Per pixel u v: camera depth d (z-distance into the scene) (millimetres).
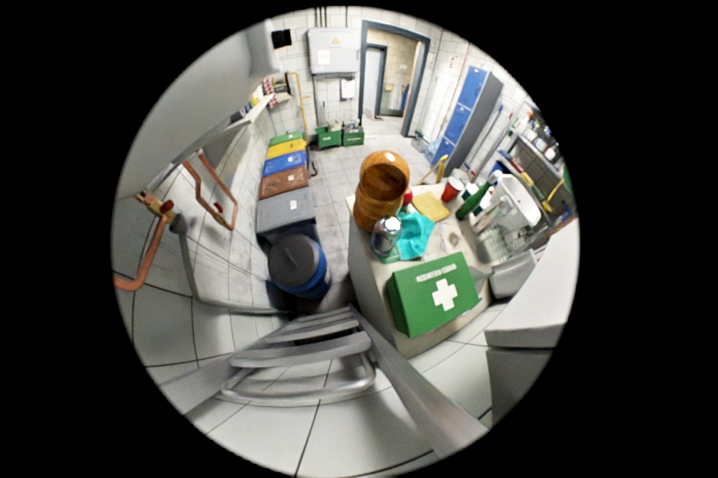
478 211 554
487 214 415
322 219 1612
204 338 279
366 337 291
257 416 143
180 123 60
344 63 1095
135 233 123
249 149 927
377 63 1905
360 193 395
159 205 149
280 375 400
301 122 1919
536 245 536
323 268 857
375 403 178
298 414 168
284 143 1365
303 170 1100
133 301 91
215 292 414
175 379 78
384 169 354
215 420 88
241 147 784
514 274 275
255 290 736
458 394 113
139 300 108
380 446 73
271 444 75
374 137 2529
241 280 625
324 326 517
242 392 148
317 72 1158
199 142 133
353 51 933
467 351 215
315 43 757
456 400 103
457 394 114
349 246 883
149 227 170
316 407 194
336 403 203
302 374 401
